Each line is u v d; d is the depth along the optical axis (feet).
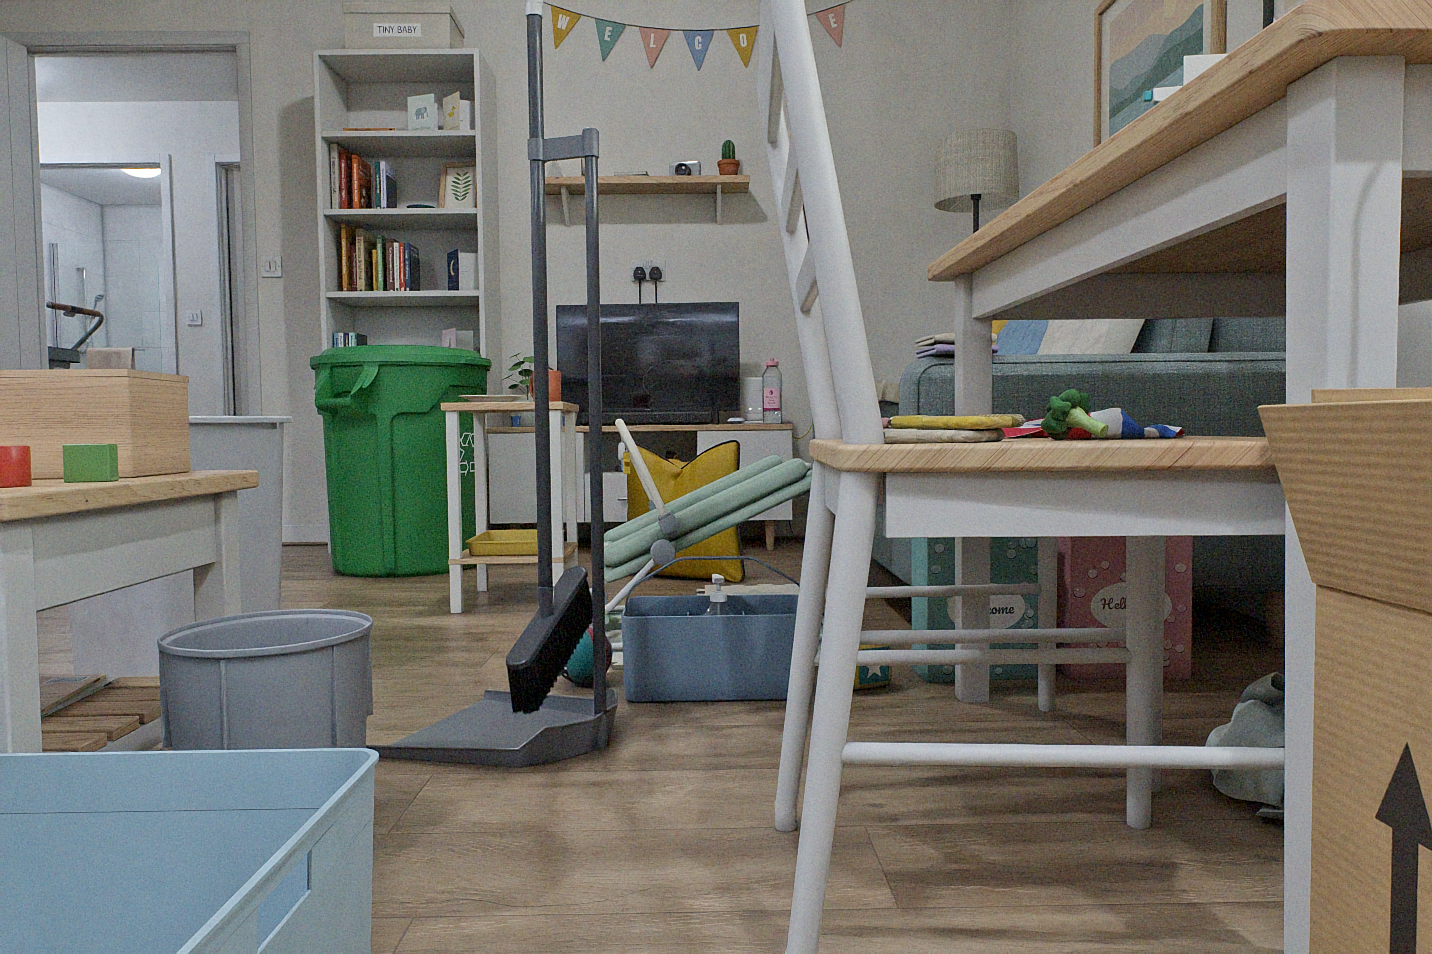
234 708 2.899
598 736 4.587
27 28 12.634
